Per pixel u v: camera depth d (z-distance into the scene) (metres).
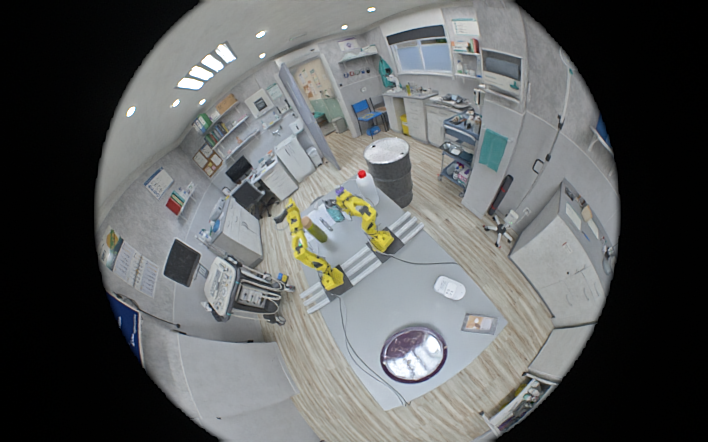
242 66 0.948
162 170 0.781
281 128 2.272
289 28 0.650
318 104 4.283
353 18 0.847
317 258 0.552
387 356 0.410
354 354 0.452
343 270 0.702
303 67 2.902
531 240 0.620
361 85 2.460
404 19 0.807
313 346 1.146
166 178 0.864
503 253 1.042
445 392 0.498
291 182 2.570
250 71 1.273
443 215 1.554
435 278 0.543
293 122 2.306
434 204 1.673
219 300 0.747
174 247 0.557
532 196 0.721
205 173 1.865
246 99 1.578
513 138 0.558
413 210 1.727
